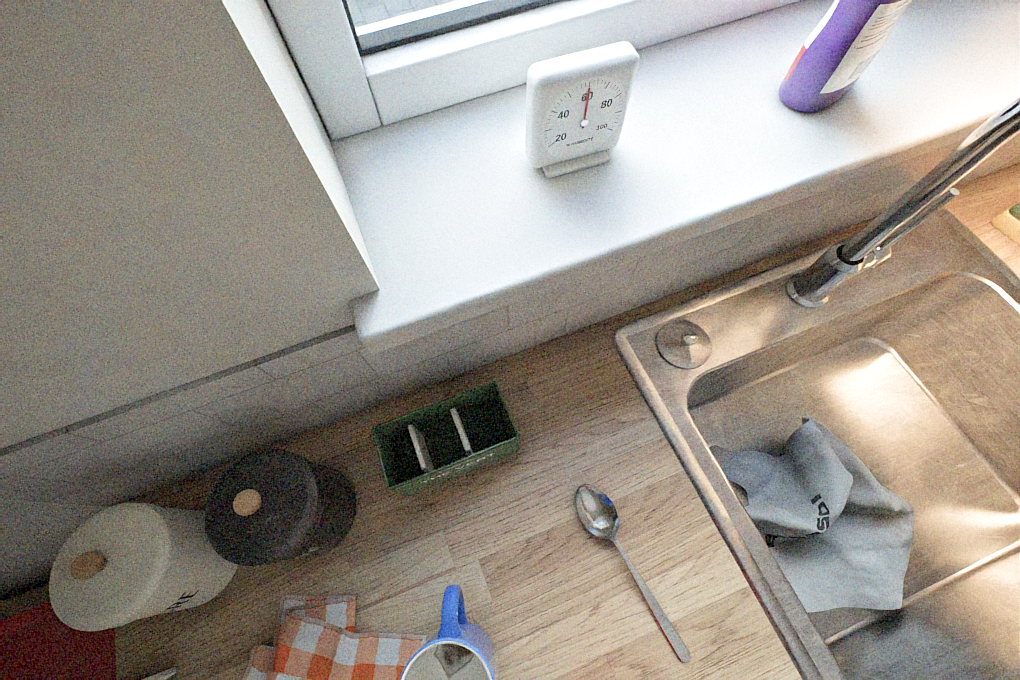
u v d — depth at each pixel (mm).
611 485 490
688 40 454
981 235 606
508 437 513
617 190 377
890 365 713
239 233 250
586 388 536
